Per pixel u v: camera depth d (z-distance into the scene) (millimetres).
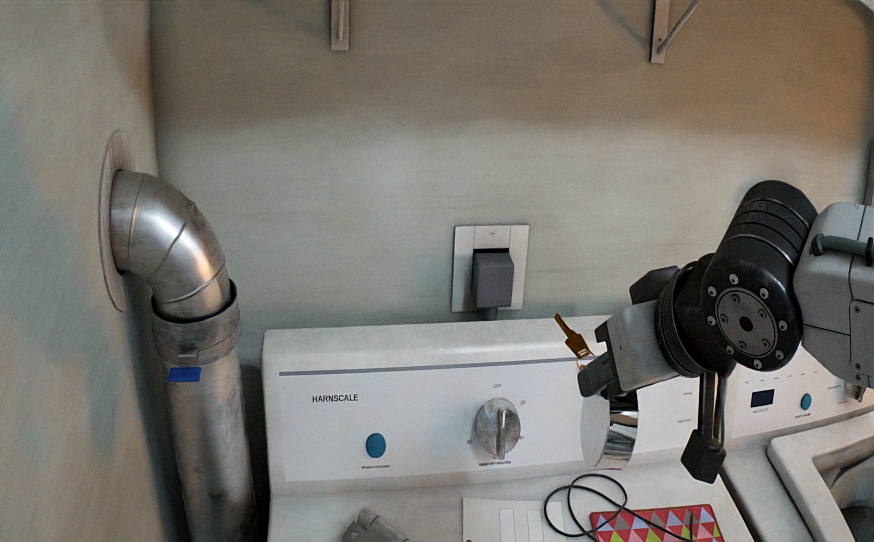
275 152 962
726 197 1090
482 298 1042
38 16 473
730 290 406
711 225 1106
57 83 539
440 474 963
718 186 1080
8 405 431
